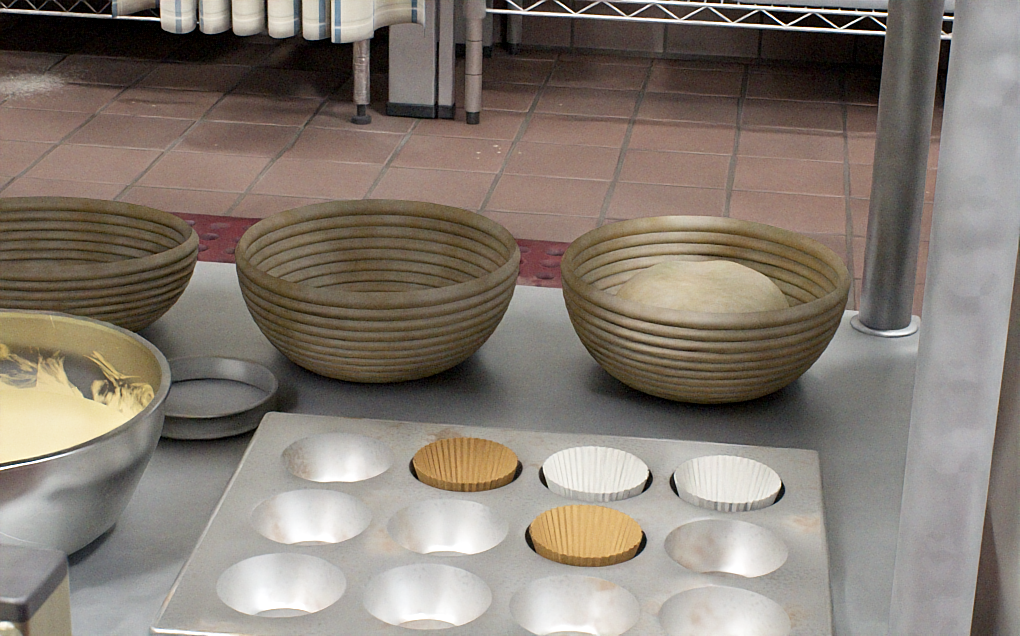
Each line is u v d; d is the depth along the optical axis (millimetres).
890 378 1473
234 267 1658
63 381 1288
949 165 914
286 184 2670
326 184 2674
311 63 3268
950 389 945
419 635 1057
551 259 2385
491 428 1301
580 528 1196
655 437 1367
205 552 1136
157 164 2741
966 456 956
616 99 3108
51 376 1290
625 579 1119
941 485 963
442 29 2934
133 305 1461
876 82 3243
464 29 3318
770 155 2851
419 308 1377
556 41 3379
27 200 1573
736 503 1202
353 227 1559
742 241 1532
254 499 1199
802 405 1423
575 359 1492
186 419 1340
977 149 902
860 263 2438
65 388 1287
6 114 2951
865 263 1550
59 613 407
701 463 1260
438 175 2726
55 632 406
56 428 1241
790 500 1215
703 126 2978
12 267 1428
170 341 1506
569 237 2500
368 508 1195
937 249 931
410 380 1444
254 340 1511
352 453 1292
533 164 2783
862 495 1292
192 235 1501
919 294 2341
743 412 1409
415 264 1560
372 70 3240
